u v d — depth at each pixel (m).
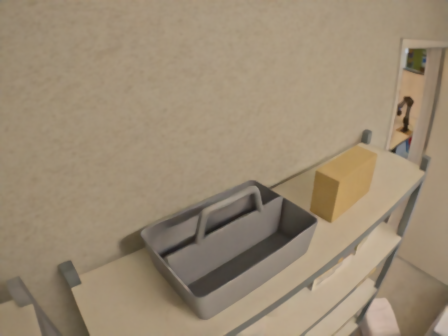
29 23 0.444
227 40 0.727
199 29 0.670
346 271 1.134
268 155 0.992
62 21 0.484
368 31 1.074
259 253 0.777
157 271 0.734
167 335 0.573
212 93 0.768
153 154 0.737
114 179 0.698
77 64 0.541
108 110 0.623
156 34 0.615
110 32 0.553
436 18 1.514
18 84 0.480
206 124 0.796
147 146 0.718
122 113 0.646
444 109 1.983
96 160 0.651
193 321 0.607
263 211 0.766
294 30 0.842
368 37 1.089
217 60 0.735
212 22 0.681
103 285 0.686
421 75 3.461
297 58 0.896
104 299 0.648
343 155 0.911
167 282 0.703
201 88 0.742
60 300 0.721
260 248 0.793
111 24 0.547
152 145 0.725
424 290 2.346
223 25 0.702
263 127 0.927
